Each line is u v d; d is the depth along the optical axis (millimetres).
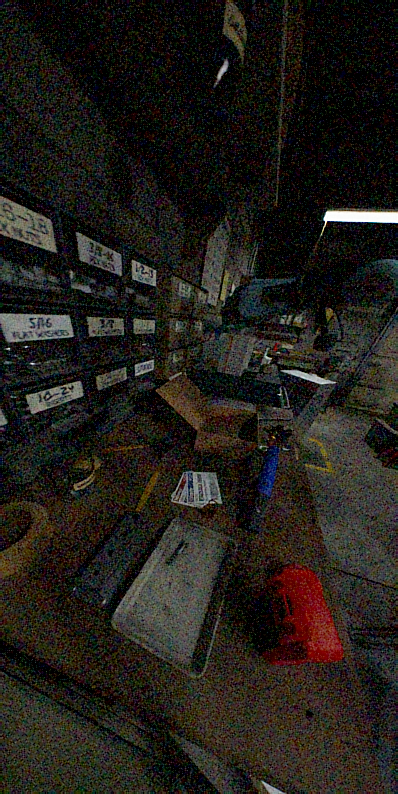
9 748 197
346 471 1838
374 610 920
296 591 214
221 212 659
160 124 404
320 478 1709
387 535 1282
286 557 357
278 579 229
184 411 579
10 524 353
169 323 448
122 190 430
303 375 1934
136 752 202
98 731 210
